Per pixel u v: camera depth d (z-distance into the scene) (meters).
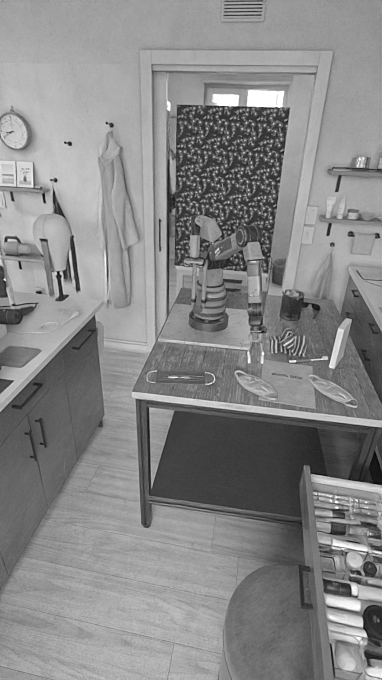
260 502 1.755
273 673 1.028
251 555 1.778
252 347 1.816
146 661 1.413
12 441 1.479
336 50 2.157
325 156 2.407
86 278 3.115
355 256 2.654
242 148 2.545
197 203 2.757
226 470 1.915
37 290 3.247
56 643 1.453
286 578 1.249
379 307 2.035
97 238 2.938
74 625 1.507
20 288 3.275
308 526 1.132
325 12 2.090
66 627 1.500
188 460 1.965
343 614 0.963
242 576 1.693
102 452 2.312
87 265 3.059
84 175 2.734
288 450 2.048
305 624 1.132
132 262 2.977
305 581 1.243
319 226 2.606
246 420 2.251
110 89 2.452
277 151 2.516
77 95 2.503
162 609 1.567
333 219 2.441
